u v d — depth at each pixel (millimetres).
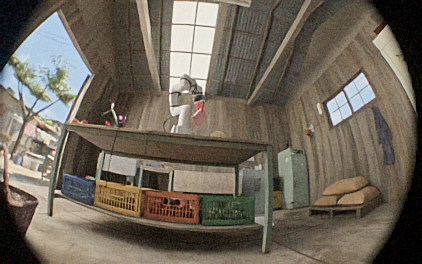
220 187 2295
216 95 3744
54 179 674
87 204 725
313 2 1060
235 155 1257
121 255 504
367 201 852
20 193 296
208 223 820
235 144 936
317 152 2409
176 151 1243
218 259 636
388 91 865
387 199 739
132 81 3361
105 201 818
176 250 731
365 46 1098
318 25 2083
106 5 1751
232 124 3394
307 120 2816
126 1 1968
